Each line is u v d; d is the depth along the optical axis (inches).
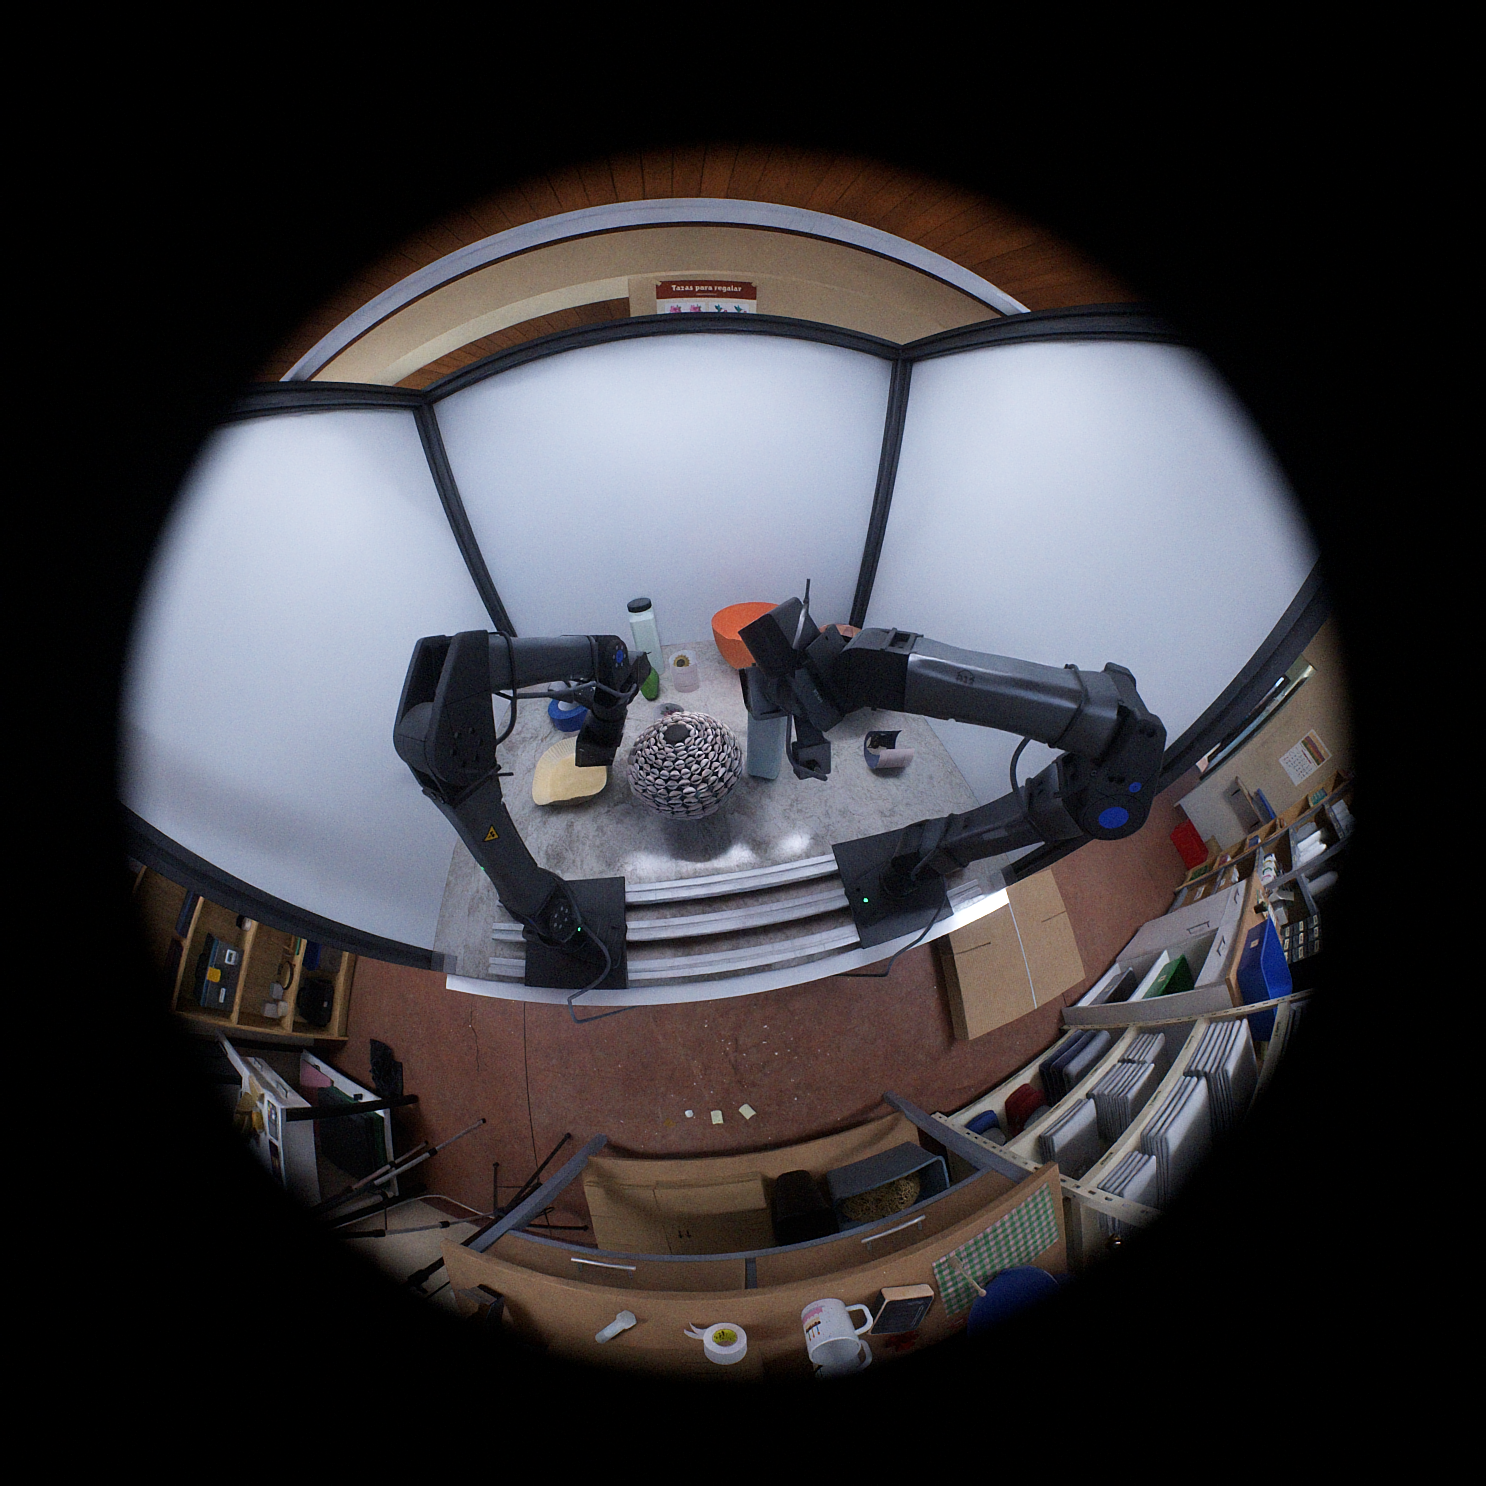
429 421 10.15
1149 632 6.93
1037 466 9.37
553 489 21.04
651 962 15.83
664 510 25.64
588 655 13.34
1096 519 7.55
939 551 21.68
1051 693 5.74
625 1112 28.62
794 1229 12.14
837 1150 20.78
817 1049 35.71
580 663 12.98
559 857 21.10
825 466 23.38
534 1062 31.85
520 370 10.68
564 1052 33.95
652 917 18.64
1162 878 39.20
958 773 25.37
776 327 11.07
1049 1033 28.45
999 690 6.73
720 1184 17.54
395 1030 27.77
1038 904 42.10
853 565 33.19
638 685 18.83
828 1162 19.70
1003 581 16.22
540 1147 21.80
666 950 17.30
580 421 16.52
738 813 23.56
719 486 24.48
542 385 12.59
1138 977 23.55
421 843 17.12
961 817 12.15
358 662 11.79
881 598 33.18
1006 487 12.44
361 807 11.94
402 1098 17.65
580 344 10.33
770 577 33.70
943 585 22.69
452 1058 28.36
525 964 14.81
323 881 7.97
